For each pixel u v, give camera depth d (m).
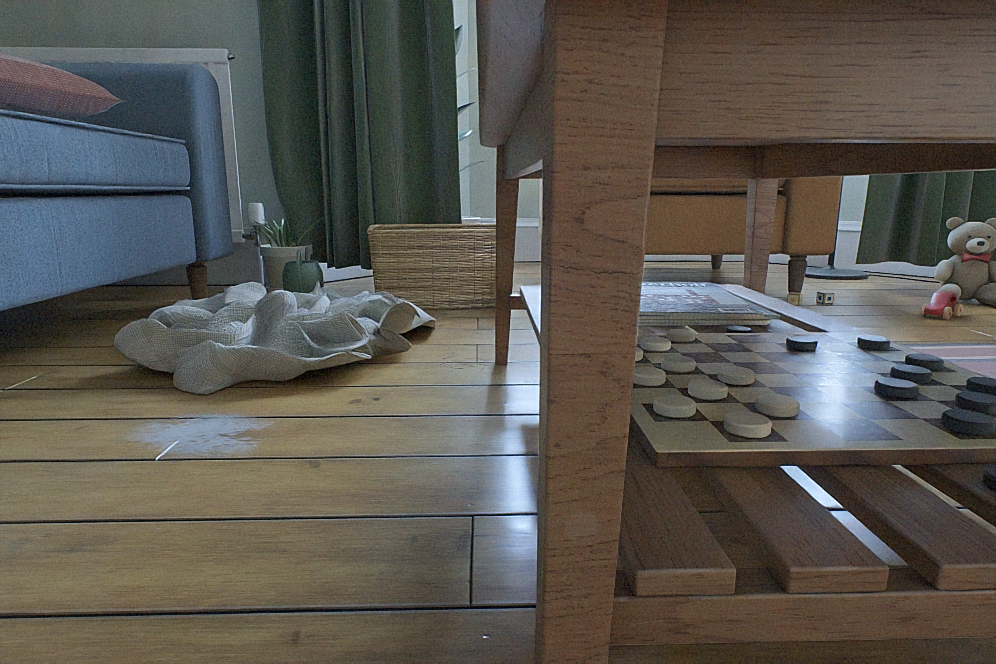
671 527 0.325
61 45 2.008
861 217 2.543
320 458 0.776
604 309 0.247
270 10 1.859
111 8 1.990
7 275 1.006
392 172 1.995
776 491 0.365
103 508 0.649
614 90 0.233
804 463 0.396
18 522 0.624
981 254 1.799
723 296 0.930
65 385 1.058
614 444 0.257
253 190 2.122
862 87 0.249
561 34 0.229
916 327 1.512
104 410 0.939
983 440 0.408
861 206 2.537
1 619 0.481
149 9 1.994
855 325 1.535
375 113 1.913
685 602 0.292
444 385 1.063
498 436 0.840
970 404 0.459
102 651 0.448
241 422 0.890
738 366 0.580
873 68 0.247
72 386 1.053
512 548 0.577
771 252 1.903
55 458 0.770
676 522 0.330
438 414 0.923
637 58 0.231
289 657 0.442
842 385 0.524
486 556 0.564
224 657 0.442
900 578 0.306
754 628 0.297
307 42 1.985
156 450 0.794
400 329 1.272
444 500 0.666
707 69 0.246
